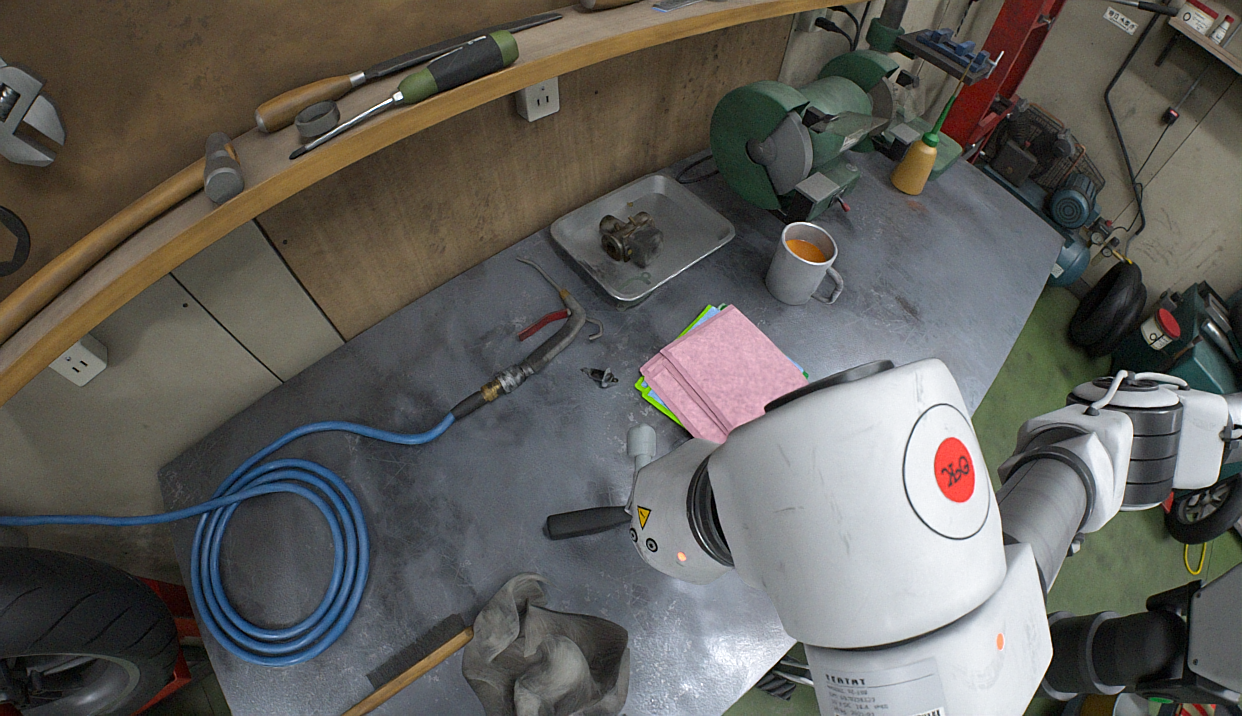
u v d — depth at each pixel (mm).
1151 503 220
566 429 552
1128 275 1317
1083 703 816
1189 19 763
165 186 263
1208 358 963
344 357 598
